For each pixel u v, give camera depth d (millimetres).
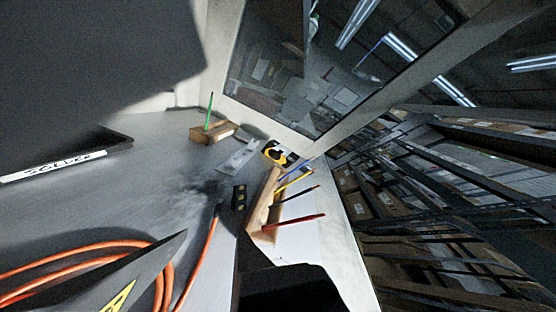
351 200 1579
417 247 994
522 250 829
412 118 4603
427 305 1007
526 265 792
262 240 133
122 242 105
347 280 177
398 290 939
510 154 1021
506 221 1077
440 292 662
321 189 343
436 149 4210
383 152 3462
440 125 1226
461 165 975
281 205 184
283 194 205
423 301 691
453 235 2377
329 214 274
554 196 586
